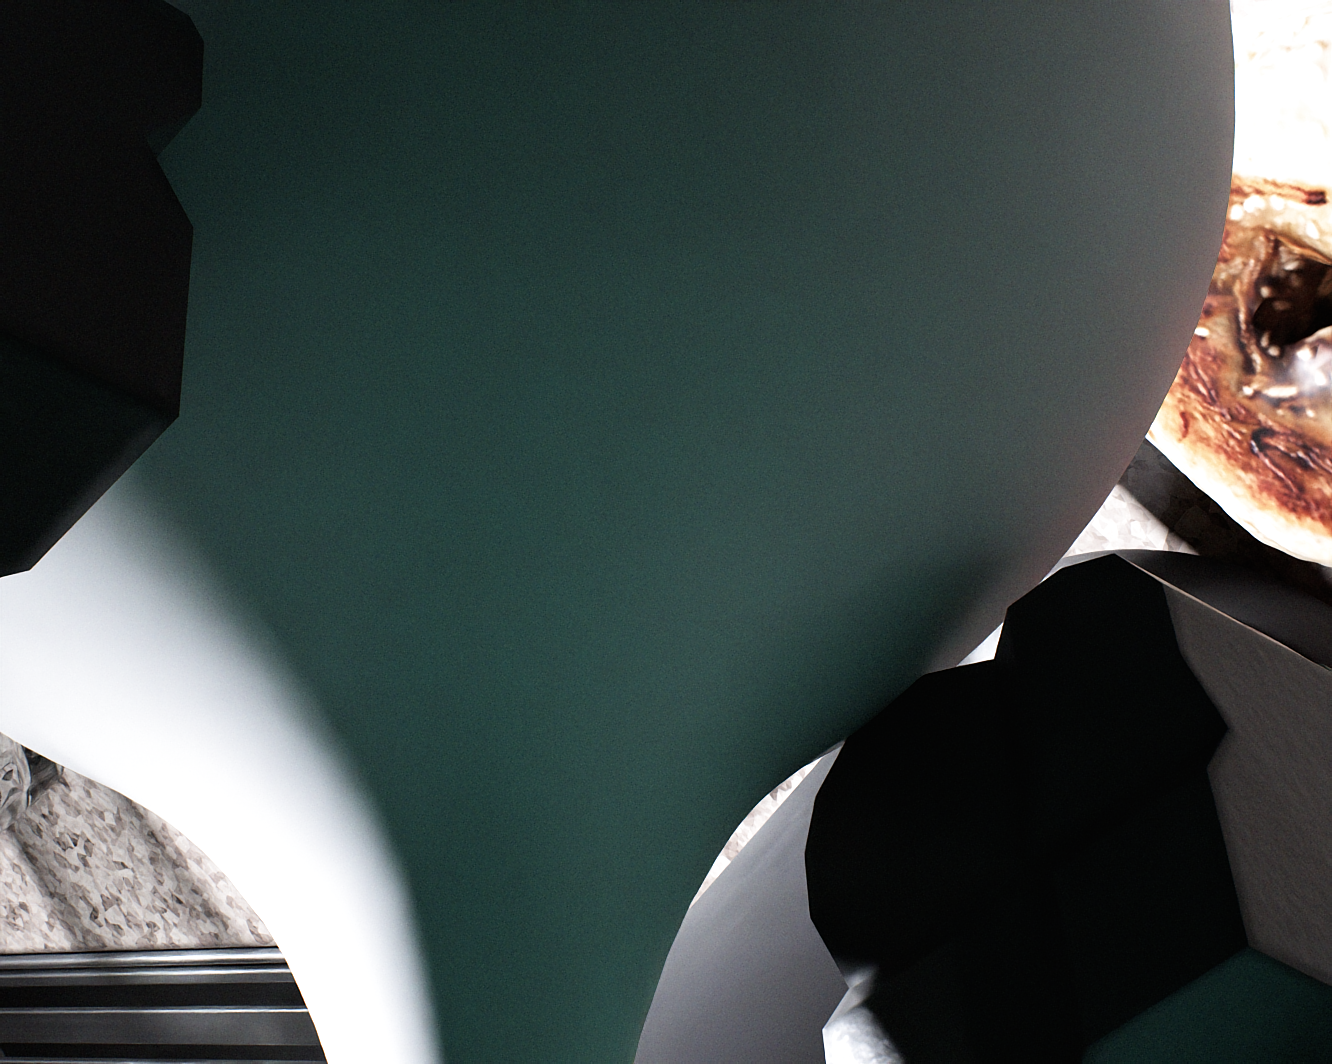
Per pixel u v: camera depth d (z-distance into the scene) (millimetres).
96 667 94
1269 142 412
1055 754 98
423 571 88
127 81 75
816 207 88
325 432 87
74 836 770
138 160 73
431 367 86
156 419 69
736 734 94
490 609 89
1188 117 98
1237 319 432
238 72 84
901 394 92
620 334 87
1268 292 427
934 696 105
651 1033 422
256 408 87
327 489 88
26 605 94
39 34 73
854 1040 100
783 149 87
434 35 84
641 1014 93
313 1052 803
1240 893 89
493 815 90
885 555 95
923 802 102
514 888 90
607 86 85
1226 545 498
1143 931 91
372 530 88
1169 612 96
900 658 101
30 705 99
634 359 87
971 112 90
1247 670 97
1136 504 505
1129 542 510
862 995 101
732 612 92
